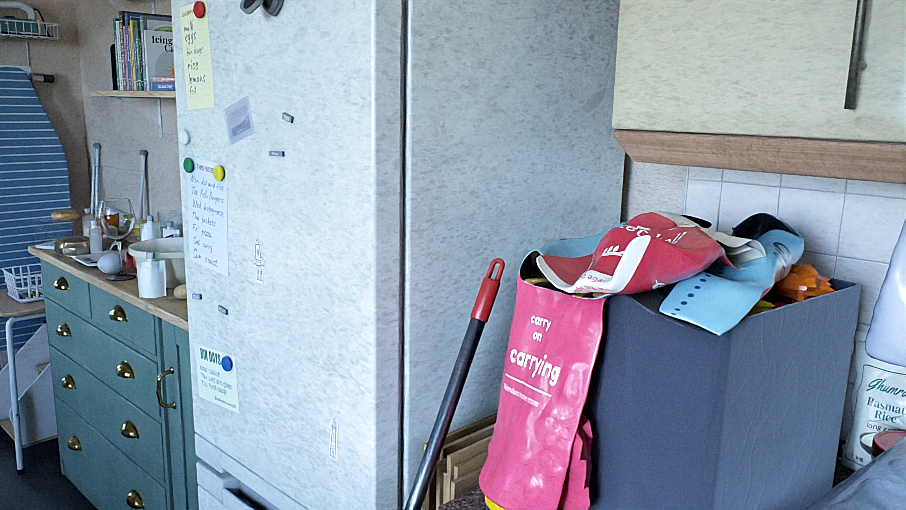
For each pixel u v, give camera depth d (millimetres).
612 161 1329
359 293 995
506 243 1153
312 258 1063
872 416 1051
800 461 913
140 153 2919
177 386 1951
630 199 1421
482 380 1166
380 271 975
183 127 1290
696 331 781
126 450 2294
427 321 1055
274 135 1089
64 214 2567
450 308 1085
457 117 1031
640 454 861
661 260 753
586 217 1299
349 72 947
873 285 1132
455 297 1089
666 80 994
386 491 1052
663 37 989
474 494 1008
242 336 1241
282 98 1062
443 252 1055
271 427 1213
